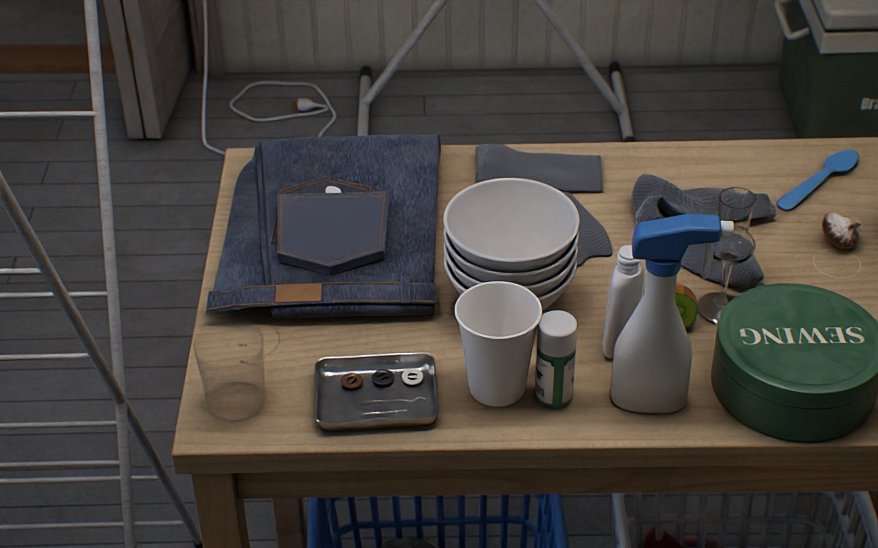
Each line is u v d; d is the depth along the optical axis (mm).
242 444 1496
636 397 1510
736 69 3555
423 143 1861
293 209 1738
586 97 3468
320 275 1662
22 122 3406
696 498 2488
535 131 3359
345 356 1571
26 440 2611
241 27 3493
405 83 3526
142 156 3296
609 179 1850
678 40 3531
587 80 3526
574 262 1621
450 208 1608
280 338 1622
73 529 2450
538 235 1637
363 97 3433
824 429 1481
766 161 1876
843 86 3129
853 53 3074
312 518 2133
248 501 2492
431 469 1507
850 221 1720
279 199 1754
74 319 1591
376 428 1512
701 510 2332
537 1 3185
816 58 3122
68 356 1700
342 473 1547
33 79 3552
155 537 2434
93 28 1704
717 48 3547
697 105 3435
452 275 1623
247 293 1641
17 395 2701
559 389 1513
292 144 1863
